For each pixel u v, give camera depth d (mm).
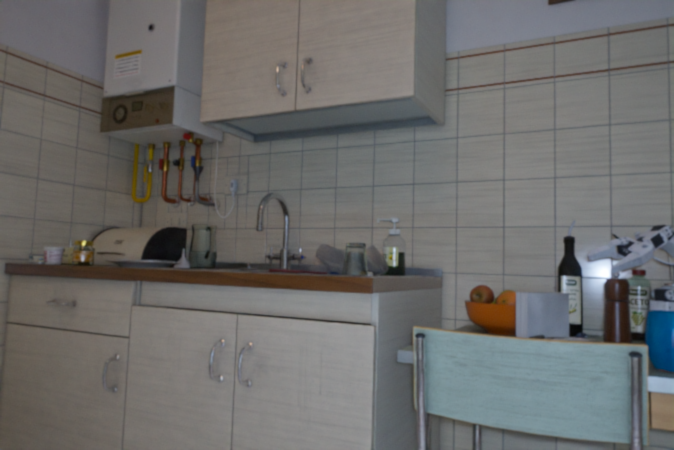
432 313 1637
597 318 1527
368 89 1563
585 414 844
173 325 1499
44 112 1992
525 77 1683
